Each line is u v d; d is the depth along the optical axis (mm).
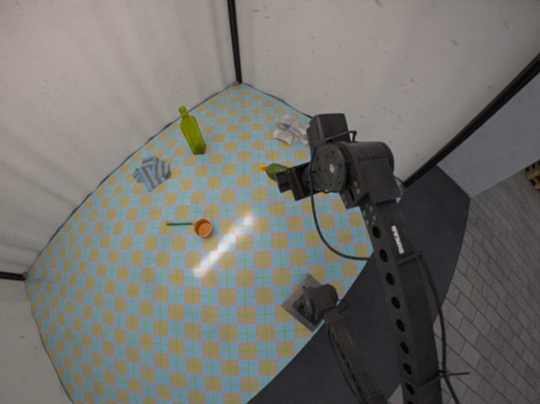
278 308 594
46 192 555
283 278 636
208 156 846
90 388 409
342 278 631
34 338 427
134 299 587
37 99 348
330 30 525
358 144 194
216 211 736
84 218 717
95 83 493
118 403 403
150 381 462
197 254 667
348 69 606
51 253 633
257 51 820
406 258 152
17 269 523
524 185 1912
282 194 766
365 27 434
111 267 631
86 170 691
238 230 706
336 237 694
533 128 763
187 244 682
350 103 730
